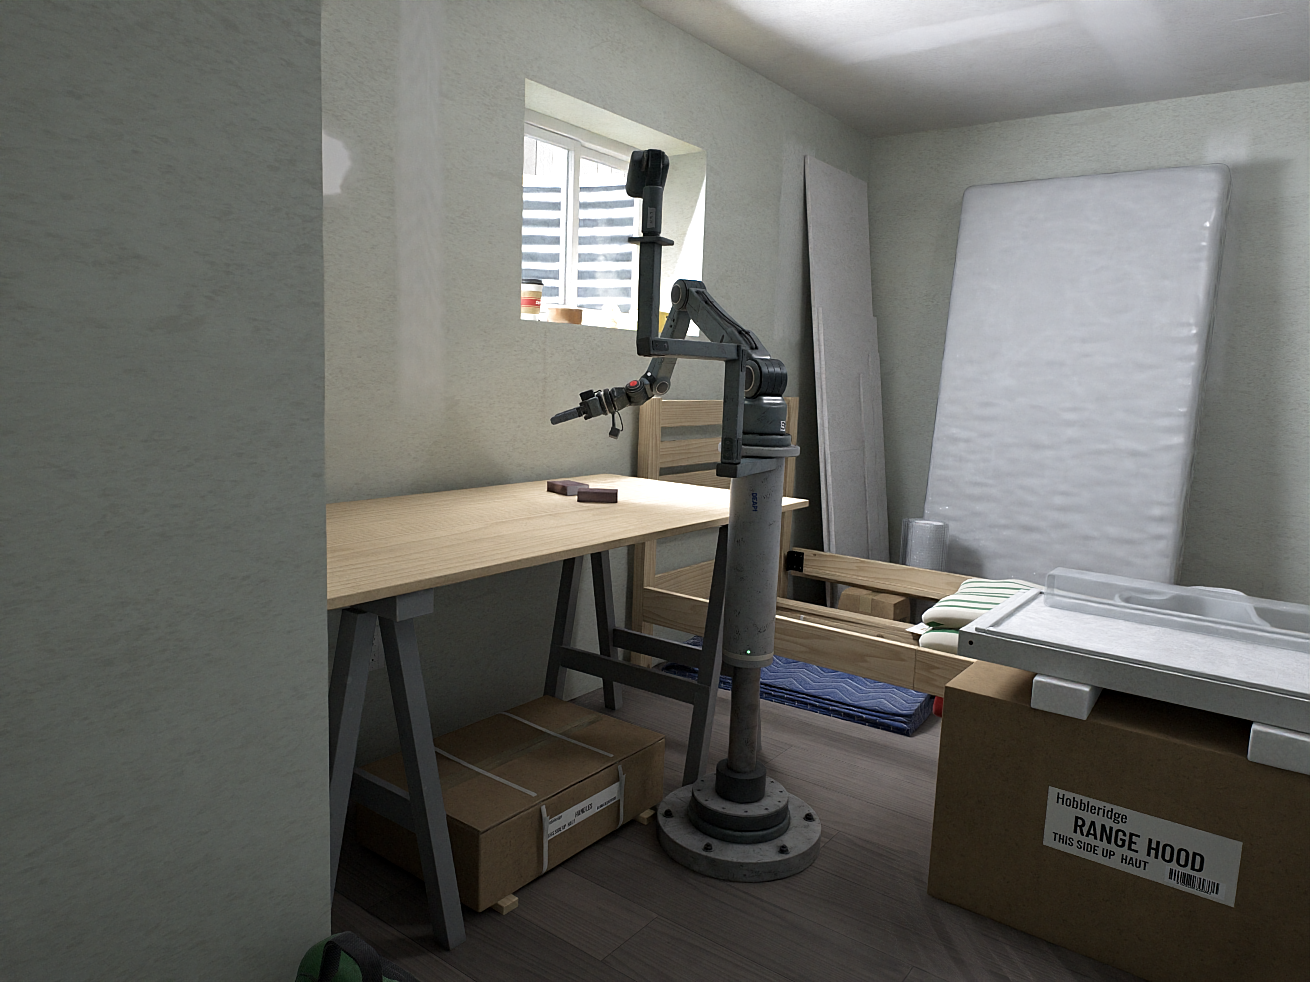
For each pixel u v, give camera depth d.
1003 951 1.680
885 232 4.180
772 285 3.600
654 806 2.185
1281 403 3.319
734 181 3.294
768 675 2.996
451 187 2.257
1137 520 3.320
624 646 2.709
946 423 3.760
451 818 1.730
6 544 0.798
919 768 2.457
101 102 0.820
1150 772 1.579
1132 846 1.607
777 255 3.606
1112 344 3.395
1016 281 3.614
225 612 0.970
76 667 0.856
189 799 0.961
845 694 2.849
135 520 0.884
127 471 0.873
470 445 2.404
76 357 0.827
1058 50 2.995
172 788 0.944
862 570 3.597
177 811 0.951
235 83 0.915
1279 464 3.338
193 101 0.884
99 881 0.895
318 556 1.054
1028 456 3.559
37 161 0.785
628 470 2.974
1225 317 3.402
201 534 0.939
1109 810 1.625
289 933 1.080
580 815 1.919
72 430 0.831
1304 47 2.886
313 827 1.090
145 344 0.874
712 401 3.224
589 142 2.934
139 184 0.853
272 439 0.991
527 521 1.897
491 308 2.410
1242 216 3.343
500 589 2.555
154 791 0.929
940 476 3.767
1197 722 1.643
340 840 1.399
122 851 0.910
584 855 1.953
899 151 4.107
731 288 3.358
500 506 2.082
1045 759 1.686
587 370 2.752
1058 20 2.749
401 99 2.111
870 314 4.172
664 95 2.906
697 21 2.868
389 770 1.913
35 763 0.837
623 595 3.029
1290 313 3.280
